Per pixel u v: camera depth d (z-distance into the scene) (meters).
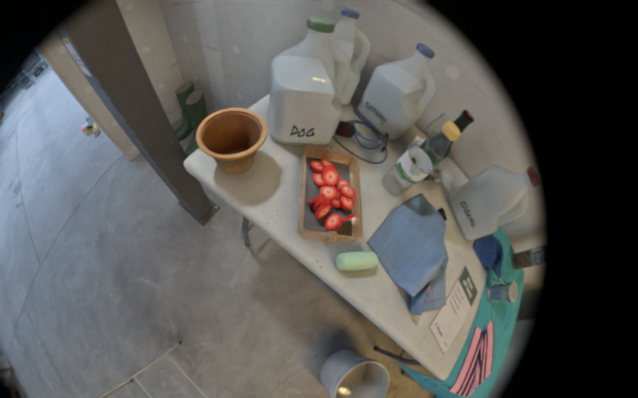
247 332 1.006
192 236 1.138
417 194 0.394
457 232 0.369
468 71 0.201
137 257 1.108
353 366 0.722
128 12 0.459
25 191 1.290
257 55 0.648
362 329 0.994
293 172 0.403
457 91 0.272
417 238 0.340
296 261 1.098
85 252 1.116
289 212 0.381
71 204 1.215
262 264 1.096
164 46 0.798
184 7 0.522
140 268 1.091
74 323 0.988
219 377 0.940
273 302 1.045
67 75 0.491
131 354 0.958
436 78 0.295
